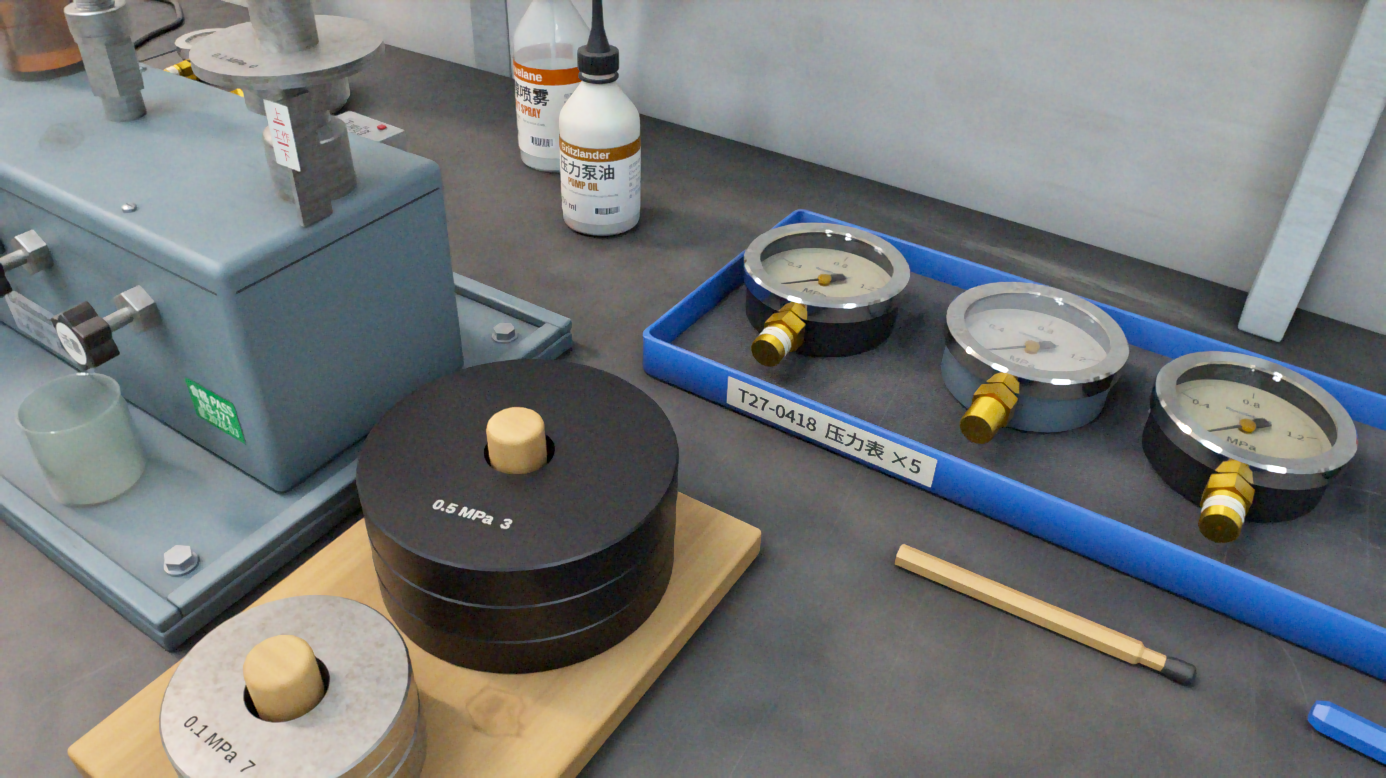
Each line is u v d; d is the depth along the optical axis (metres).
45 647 0.444
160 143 0.529
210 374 0.481
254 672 0.345
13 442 0.535
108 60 0.527
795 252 0.683
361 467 0.425
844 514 0.533
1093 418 0.581
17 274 0.563
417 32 1.081
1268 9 0.639
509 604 0.394
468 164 0.862
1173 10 0.672
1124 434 0.578
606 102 0.711
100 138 0.533
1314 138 0.607
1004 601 0.477
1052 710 0.437
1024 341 0.605
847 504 0.539
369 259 0.500
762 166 0.877
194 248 0.440
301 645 0.355
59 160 0.510
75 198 0.477
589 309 0.684
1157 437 0.544
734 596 0.485
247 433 0.491
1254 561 0.499
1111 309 0.652
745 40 0.867
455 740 0.397
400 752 0.361
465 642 0.413
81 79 0.603
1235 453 0.500
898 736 0.425
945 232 0.790
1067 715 0.435
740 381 0.581
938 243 0.775
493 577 0.385
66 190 0.483
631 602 0.429
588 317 0.676
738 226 0.786
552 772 0.387
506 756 0.392
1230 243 0.729
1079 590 0.494
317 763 0.335
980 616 0.479
